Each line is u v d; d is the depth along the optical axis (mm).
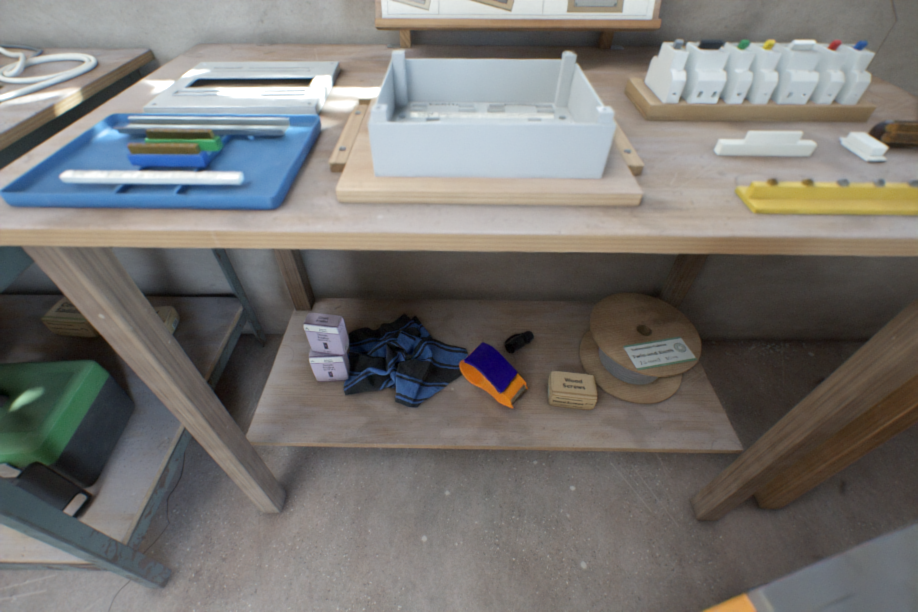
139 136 503
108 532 804
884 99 601
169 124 508
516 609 885
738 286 1229
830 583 268
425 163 404
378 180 409
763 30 773
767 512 1021
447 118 507
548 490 1057
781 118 544
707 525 1000
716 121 546
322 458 1115
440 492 1053
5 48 806
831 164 465
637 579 923
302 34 791
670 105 534
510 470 1092
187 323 1180
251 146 485
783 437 747
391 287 1254
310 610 884
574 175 411
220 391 1258
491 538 980
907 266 1165
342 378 1038
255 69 650
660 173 450
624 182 407
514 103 541
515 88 530
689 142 503
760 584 841
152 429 954
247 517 1012
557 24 626
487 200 403
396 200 405
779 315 1313
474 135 384
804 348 1376
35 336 1146
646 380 1019
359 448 1134
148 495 863
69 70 692
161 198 390
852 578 270
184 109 546
